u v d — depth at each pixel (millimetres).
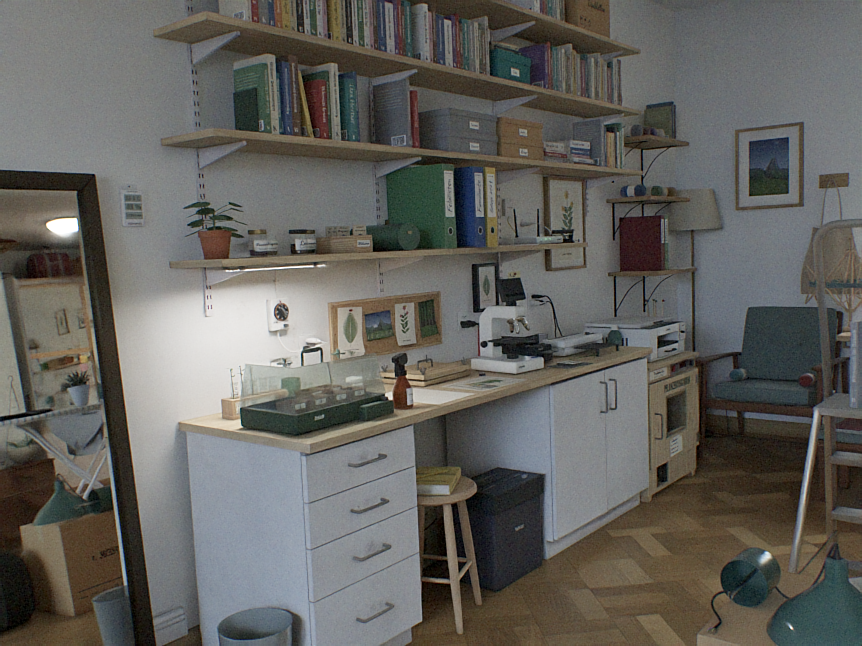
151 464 2559
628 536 3604
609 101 4264
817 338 4863
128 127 2468
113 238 2441
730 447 5035
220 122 2721
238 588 2522
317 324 3079
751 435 5311
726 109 5306
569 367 3387
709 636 1837
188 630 2670
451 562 2768
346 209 3179
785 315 5007
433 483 2772
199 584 2649
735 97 5264
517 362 3272
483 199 3352
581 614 2872
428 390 2995
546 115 4273
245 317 2822
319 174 3066
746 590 2052
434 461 3639
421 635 2766
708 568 3223
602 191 4762
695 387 4416
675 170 5544
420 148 3323
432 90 3557
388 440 2537
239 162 2784
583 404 3475
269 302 2876
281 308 2879
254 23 2474
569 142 4062
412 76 3249
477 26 3367
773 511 3850
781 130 5092
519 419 3393
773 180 5150
